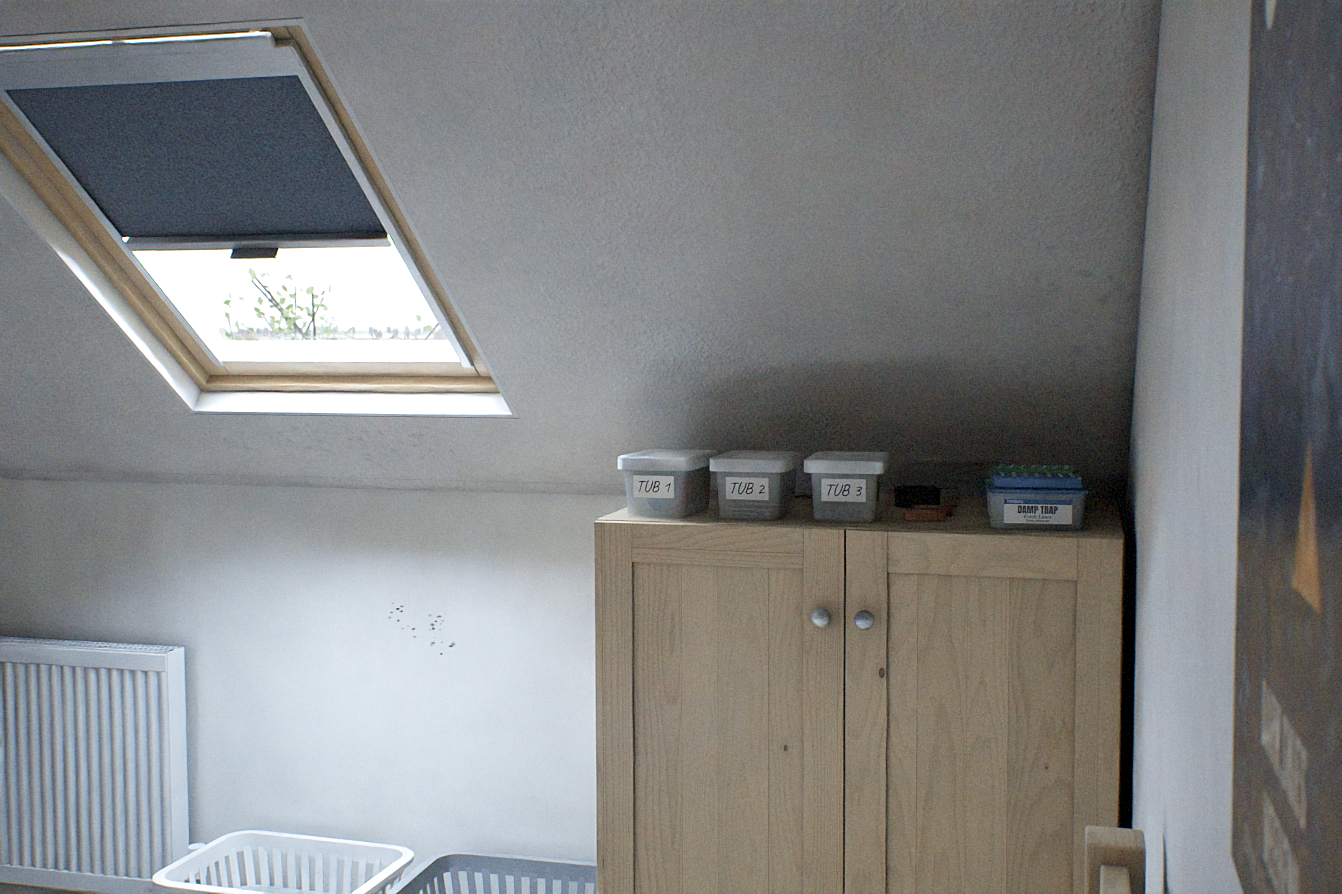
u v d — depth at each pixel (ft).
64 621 11.986
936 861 8.141
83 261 9.477
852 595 8.131
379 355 10.206
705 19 6.779
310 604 11.374
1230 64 3.231
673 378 9.317
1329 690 1.799
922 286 8.152
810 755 8.262
